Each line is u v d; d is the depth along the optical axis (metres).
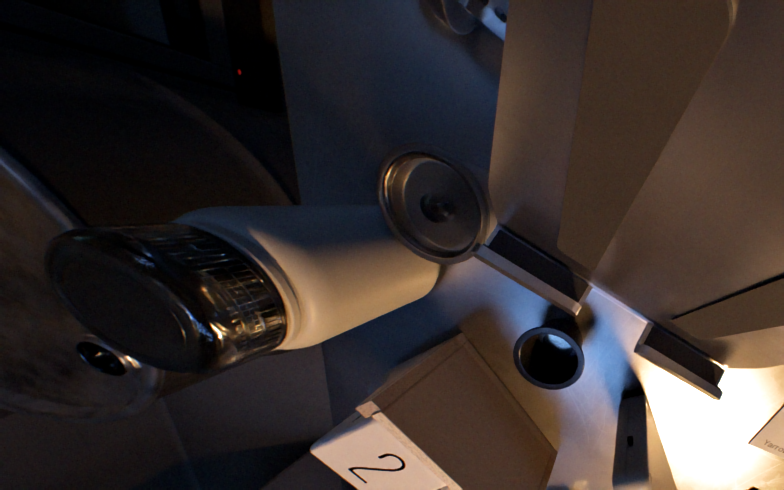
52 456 1.160
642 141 0.051
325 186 0.156
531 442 0.213
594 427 0.225
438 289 0.180
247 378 1.317
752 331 0.097
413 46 0.129
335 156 0.150
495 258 0.110
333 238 0.112
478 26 0.125
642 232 0.077
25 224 0.322
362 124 0.143
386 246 0.132
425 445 0.141
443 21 0.113
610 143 0.055
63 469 1.200
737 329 0.098
